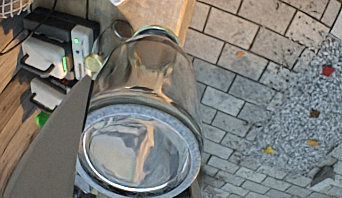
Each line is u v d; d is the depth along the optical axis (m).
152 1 0.555
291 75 1.312
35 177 0.064
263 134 1.682
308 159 1.695
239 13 1.180
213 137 1.872
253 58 1.325
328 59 1.149
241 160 1.960
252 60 1.335
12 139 0.905
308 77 1.273
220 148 1.936
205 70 1.484
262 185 2.120
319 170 1.756
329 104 1.326
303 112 1.435
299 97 1.375
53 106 0.841
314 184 1.710
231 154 1.954
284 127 1.568
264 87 1.427
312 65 1.216
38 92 0.816
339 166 1.652
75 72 0.711
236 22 1.218
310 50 1.172
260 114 1.576
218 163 2.083
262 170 1.968
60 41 0.630
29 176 0.063
